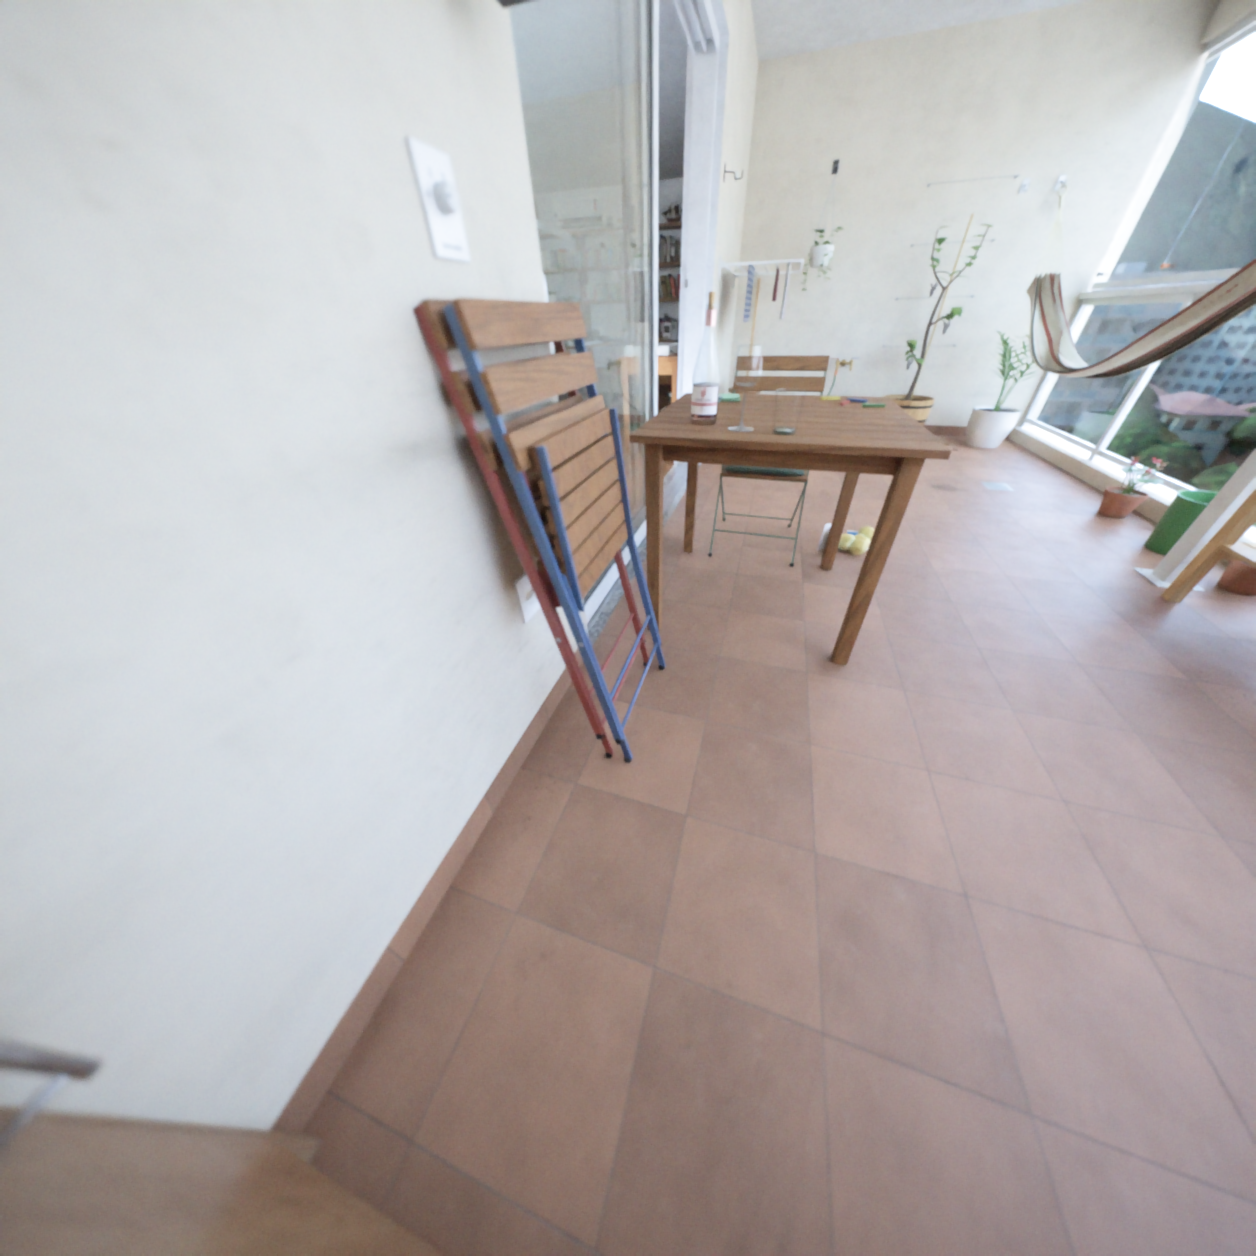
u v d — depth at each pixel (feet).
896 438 3.405
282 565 1.546
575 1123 2.026
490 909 2.774
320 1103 2.097
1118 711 4.010
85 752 1.139
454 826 2.843
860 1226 1.780
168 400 1.190
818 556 6.710
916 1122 2.005
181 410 1.219
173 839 1.357
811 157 10.544
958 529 7.419
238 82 1.228
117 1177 1.012
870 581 3.957
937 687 4.318
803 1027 2.281
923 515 7.962
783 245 11.640
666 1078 2.139
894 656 4.721
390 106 1.670
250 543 1.437
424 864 2.599
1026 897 2.761
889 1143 1.956
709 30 6.658
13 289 0.927
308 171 1.433
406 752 2.302
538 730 3.889
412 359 1.951
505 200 2.385
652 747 3.793
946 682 4.373
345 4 1.463
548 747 3.818
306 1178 1.517
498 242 2.383
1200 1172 1.872
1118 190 9.444
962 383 12.195
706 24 6.520
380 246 1.719
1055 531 7.264
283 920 1.763
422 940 2.642
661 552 4.572
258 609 1.492
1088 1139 1.953
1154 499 7.581
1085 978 2.421
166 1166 1.157
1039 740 3.761
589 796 3.416
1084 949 2.531
